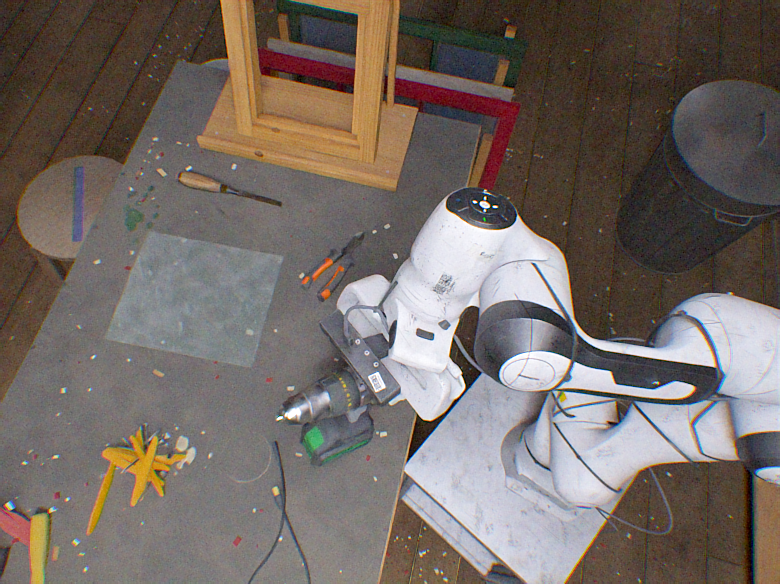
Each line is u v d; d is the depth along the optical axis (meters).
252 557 1.054
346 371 0.773
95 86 2.563
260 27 2.724
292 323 1.232
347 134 1.349
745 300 0.650
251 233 1.313
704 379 0.586
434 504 1.779
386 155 1.385
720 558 1.880
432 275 0.608
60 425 1.137
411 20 1.954
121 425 1.140
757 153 1.745
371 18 1.094
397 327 0.640
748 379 0.626
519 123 2.545
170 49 2.658
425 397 0.712
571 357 0.552
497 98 1.803
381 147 1.393
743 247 2.331
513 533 1.260
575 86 2.634
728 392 0.651
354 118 1.320
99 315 1.228
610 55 2.713
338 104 1.440
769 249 2.330
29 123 2.475
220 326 1.225
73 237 1.575
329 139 1.348
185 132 1.417
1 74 2.574
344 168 1.367
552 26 2.775
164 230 1.311
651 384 0.584
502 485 1.299
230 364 1.193
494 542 1.252
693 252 2.079
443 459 1.317
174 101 1.453
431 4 2.810
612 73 2.670
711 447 0.834
